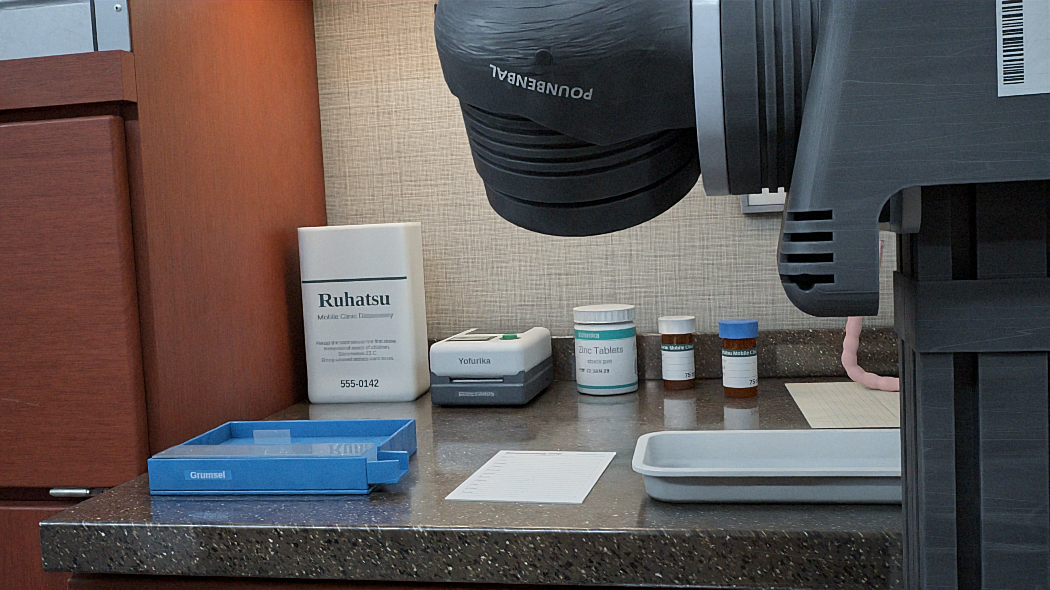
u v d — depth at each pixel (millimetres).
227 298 1027
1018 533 339
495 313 1265
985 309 335
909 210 330
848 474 655
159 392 898
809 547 619
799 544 620
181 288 940
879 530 615
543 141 358
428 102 1260
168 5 935
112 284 875
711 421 956
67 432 896
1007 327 334
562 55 332
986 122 304
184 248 948
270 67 1147
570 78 337
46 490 929
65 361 891
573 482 755
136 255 891
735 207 1196
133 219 889
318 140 1278
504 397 1071
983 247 335
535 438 920
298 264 1204
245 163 1077
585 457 832
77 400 892
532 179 371
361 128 1280
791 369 1178
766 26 328
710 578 633
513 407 1078
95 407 889
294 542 688
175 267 931
